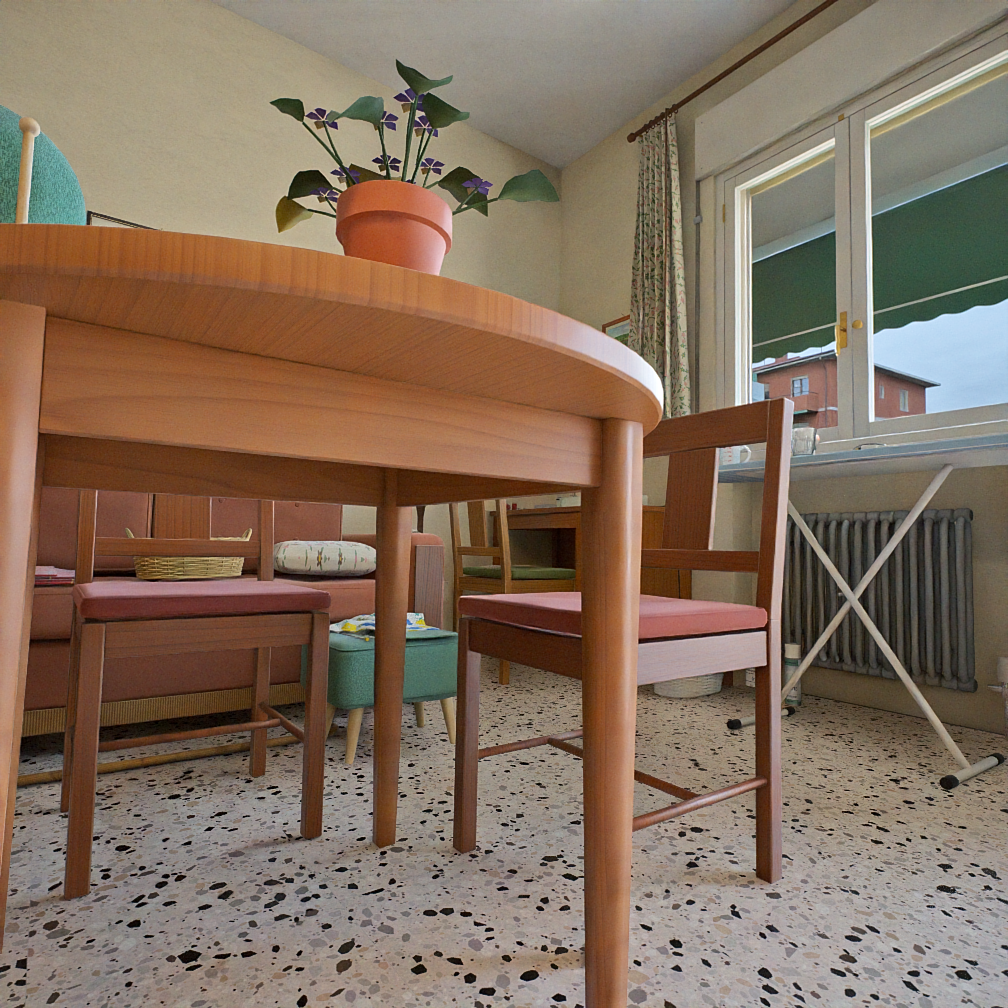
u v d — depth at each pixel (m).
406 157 0.447
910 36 2.226
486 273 3.467
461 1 2.658
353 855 1.155
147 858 1.129
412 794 1.445
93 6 2.433
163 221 2.545
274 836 1.224
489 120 3.394
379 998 0.792
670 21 2.735
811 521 2.493
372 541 2.422
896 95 2.298
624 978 0.726
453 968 0.851
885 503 2.373
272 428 0.526
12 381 0.414
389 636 1.206
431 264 0.481
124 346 0.466
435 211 0.470
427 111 0.437
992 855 1.209
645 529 2.691
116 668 1.692
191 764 1.609
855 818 1.365
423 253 0.472
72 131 2.377
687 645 0.986
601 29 2.785
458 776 1.188
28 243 0.370
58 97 2.356
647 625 0.920
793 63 2.584
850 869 1.143
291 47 2.880
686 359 2.911
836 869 1.142
